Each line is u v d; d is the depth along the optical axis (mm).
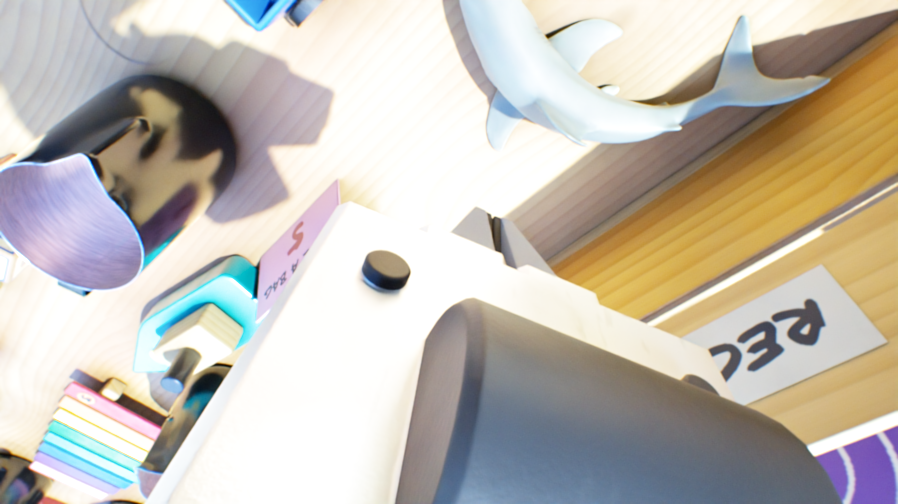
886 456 260
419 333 54
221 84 299
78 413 495
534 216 342
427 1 264
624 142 305
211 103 307
